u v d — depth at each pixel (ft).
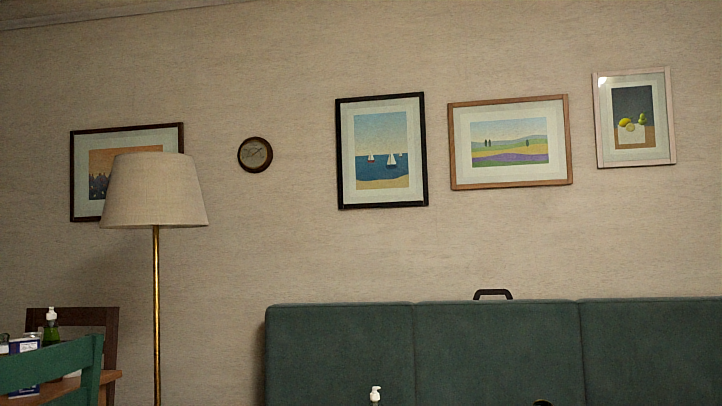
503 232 8.437
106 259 9.614
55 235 9.822
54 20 10.041
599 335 7.428
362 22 9.032
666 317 7.306
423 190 8.635
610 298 7.590
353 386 7.938
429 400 7.725
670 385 7.199
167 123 9.490
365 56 8.990
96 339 5.210
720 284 7.857
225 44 9.447
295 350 8.156
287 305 8.329
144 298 9.442
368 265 8.781
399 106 8.795
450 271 8.545
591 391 7.371
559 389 7.437
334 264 8.881
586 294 8.171
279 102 9.210
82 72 9.916
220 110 9.392
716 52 8.044
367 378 7.916
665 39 8.180
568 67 8.406
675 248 7.990
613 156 8.175
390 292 8.693
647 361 7.283
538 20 8.527
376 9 9.003
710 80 8.037
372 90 8.936
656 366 7.256
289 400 8.082
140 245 9.514
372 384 7.893
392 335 7.926
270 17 9.327
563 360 7.472
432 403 7.712
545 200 8.353
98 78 9.850
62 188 9.852
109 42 9.853
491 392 7.589
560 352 7.491
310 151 9.064
